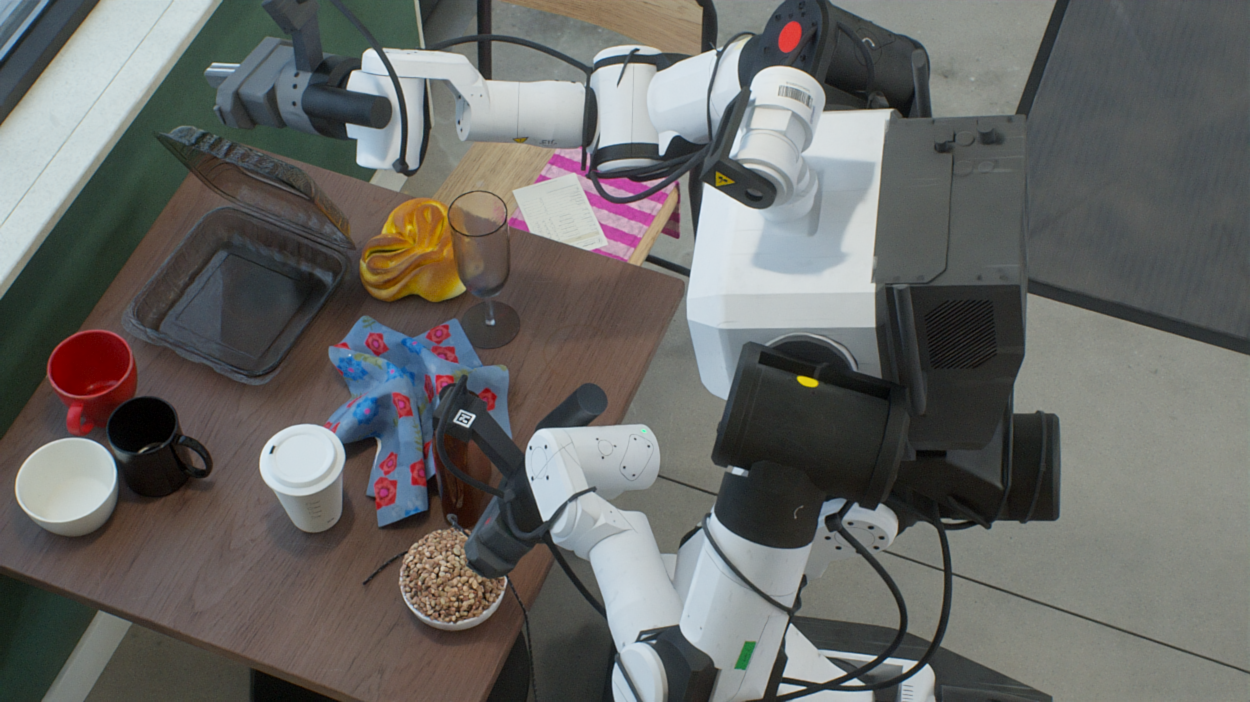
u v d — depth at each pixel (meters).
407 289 2.426
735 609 1.651
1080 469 3.160
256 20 2.818
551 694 2.936
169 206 2.537
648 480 1.908
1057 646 2.974
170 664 2.973
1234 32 3.721
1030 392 3.249
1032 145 3.558
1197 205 3.471
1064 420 3.216
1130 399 3.239
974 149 1.727
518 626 2.180
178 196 2.547
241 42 2.795
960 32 3.741
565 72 3.691
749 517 1.621
